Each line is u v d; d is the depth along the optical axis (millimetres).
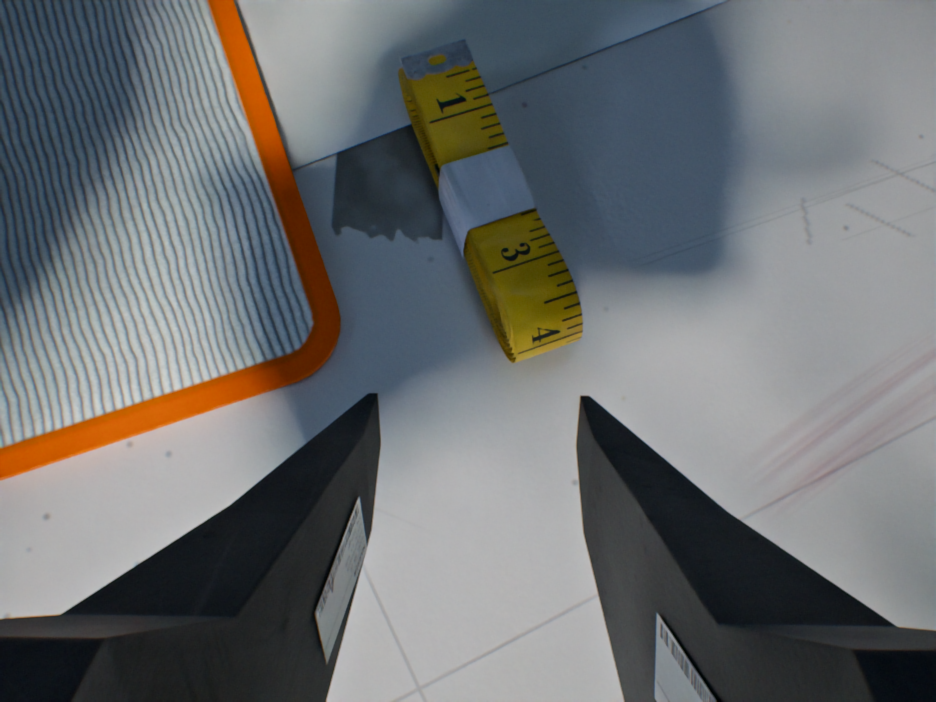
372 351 227
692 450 226
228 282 226
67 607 205
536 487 220
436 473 219
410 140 244
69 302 221
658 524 88
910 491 226
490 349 229
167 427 218
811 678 56
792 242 244
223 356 220
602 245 240
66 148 233
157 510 212
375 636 207
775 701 62
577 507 219
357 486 109
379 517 215
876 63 263
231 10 249
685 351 233
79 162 232
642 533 91
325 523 96
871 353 237
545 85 253
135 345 219
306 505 91
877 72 262
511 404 226
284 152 237
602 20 260
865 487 226
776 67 260
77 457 214
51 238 226
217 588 76
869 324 239
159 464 215
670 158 249
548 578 214
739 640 67
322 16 254
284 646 86
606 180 246
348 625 208
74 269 224
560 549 216
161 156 234
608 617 108
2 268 223
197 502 213
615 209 243
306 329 224
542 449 223
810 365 234
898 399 233
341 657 206
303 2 255
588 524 116
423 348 228
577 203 243
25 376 215
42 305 221
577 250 239
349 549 107
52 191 230
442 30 255
